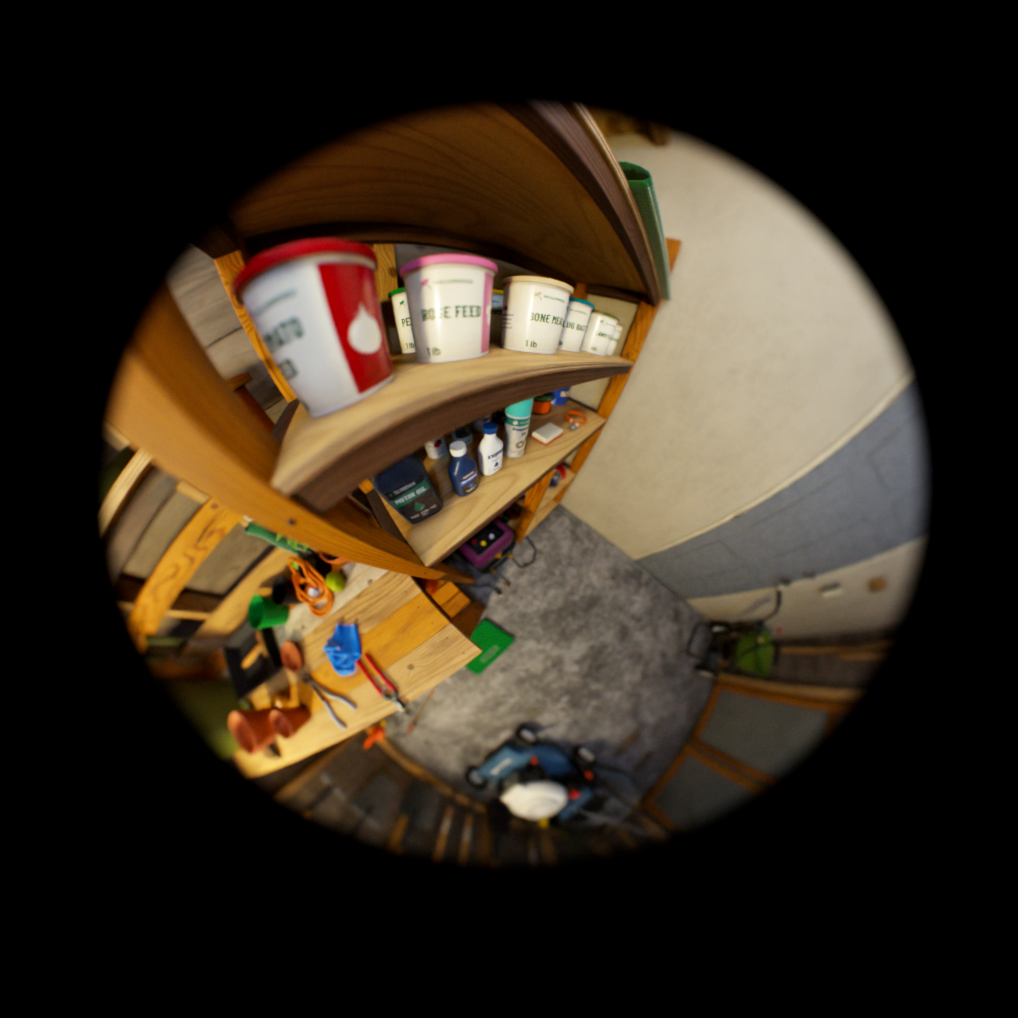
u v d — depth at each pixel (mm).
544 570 1208
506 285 141
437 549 334
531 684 647
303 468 63
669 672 568
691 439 526
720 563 605
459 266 71
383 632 273
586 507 1347
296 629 172
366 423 87
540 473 486
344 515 134
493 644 814
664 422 586
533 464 504
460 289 93
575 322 239
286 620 169
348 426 80
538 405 643
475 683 627
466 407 153
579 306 206
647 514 940
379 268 97
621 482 971
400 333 192
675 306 244
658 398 543
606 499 1143
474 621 543
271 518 51
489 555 805
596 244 103
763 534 344
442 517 380
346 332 57
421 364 162
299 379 55
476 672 667
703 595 788
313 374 59
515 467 490
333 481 90
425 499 320
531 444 557
